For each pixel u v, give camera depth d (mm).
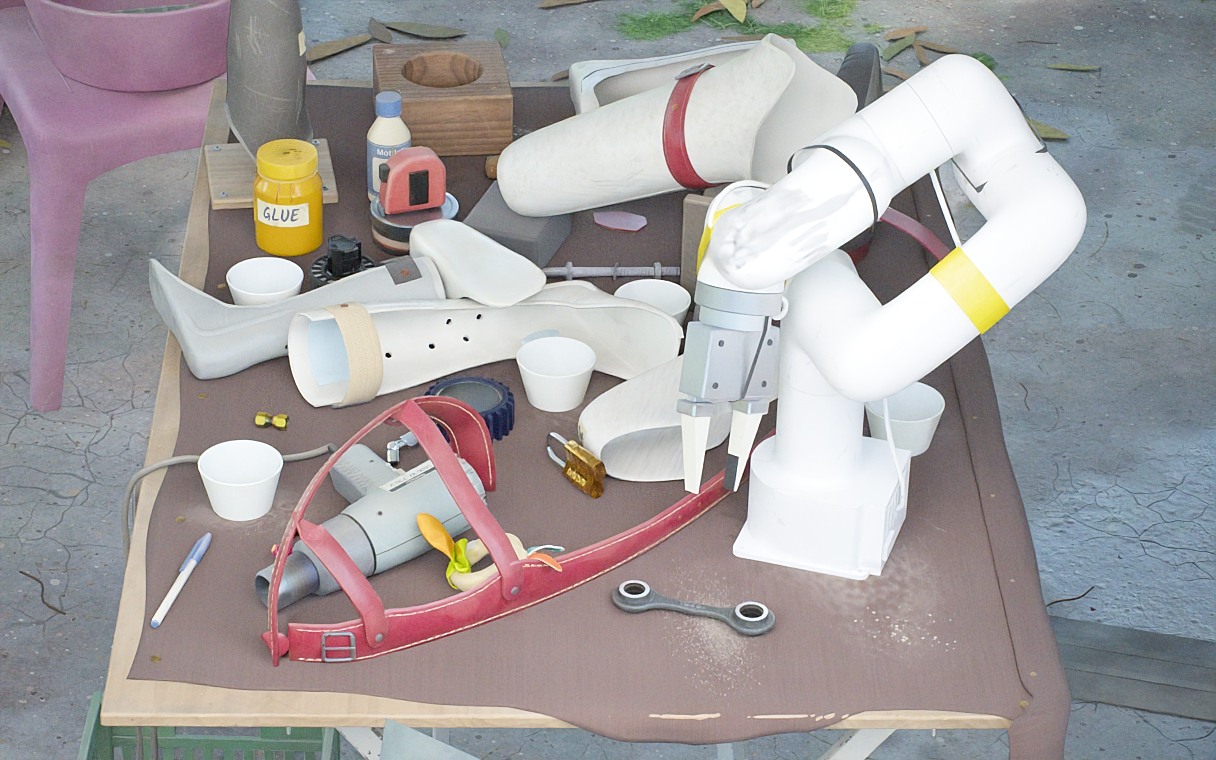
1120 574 4598
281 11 3555
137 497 3208
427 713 2850
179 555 3047
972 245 2849
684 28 6111
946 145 2883
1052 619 4495
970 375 3350
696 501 3107
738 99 3321
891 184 2854
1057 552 4642
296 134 3632
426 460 3198
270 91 3587
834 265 2966
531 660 2917
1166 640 4458
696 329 2905
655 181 3403
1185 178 5640
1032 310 5234
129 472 4761
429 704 2861
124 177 5546
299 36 3588
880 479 3048
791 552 3051
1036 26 6157
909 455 3086
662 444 3221
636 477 3171
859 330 2867
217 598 2989
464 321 3366
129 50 4754
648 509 3133
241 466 3137
